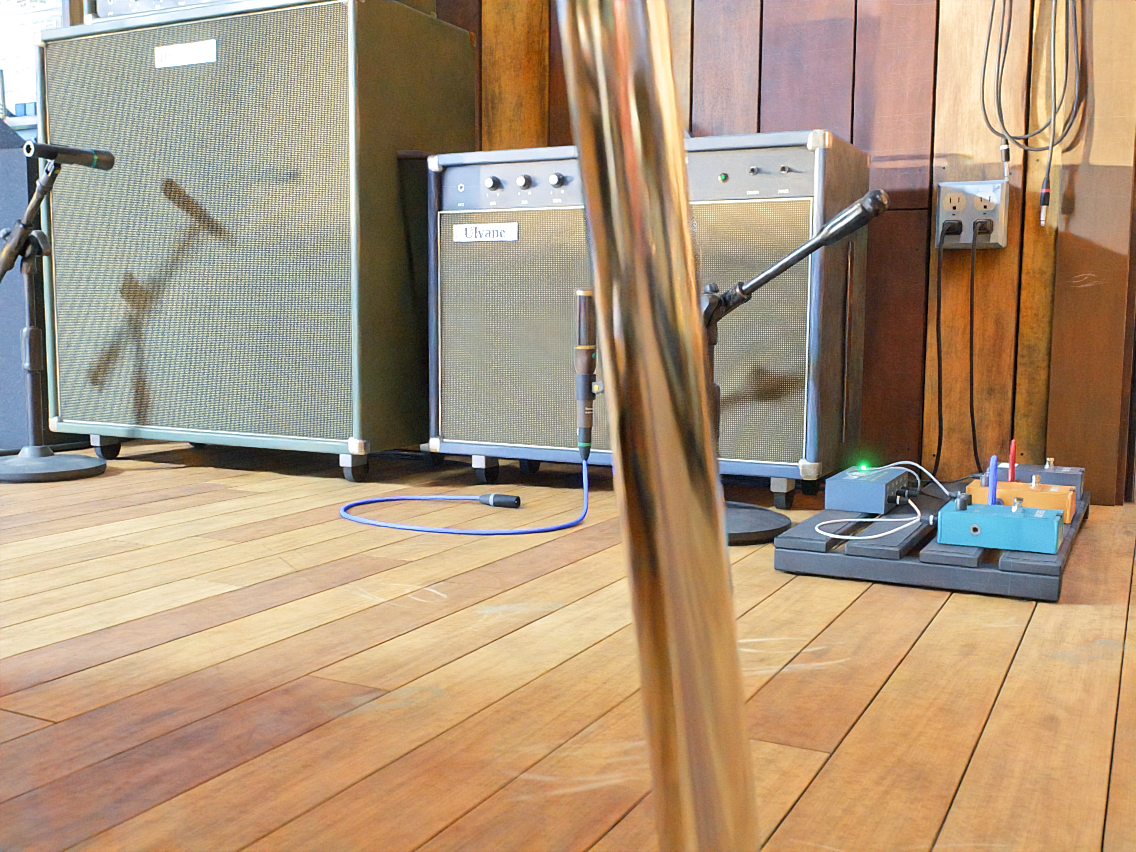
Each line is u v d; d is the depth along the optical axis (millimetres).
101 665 952
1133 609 1159
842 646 1023
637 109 270
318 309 1900
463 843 639
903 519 1406
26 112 5312
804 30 1947
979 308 1862
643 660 296
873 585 1253
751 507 1576
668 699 292
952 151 1859
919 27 1863
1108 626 1095
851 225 1407
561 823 665
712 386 1529
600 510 1714
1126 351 1770
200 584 1235
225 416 2014
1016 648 1023
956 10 1836
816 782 726
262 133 1919
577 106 276
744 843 298
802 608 1154
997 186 1779
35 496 1802
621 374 282
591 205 279
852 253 1714
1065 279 1785
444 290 1893
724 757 293
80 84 2099
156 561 1345
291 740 793
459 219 1867
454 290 1884
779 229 1630
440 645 1017
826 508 1480
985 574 1202
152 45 2011
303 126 1879
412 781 723
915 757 768
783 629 1076
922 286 1898
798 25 1951
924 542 1492
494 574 1292
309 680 918
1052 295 1812
